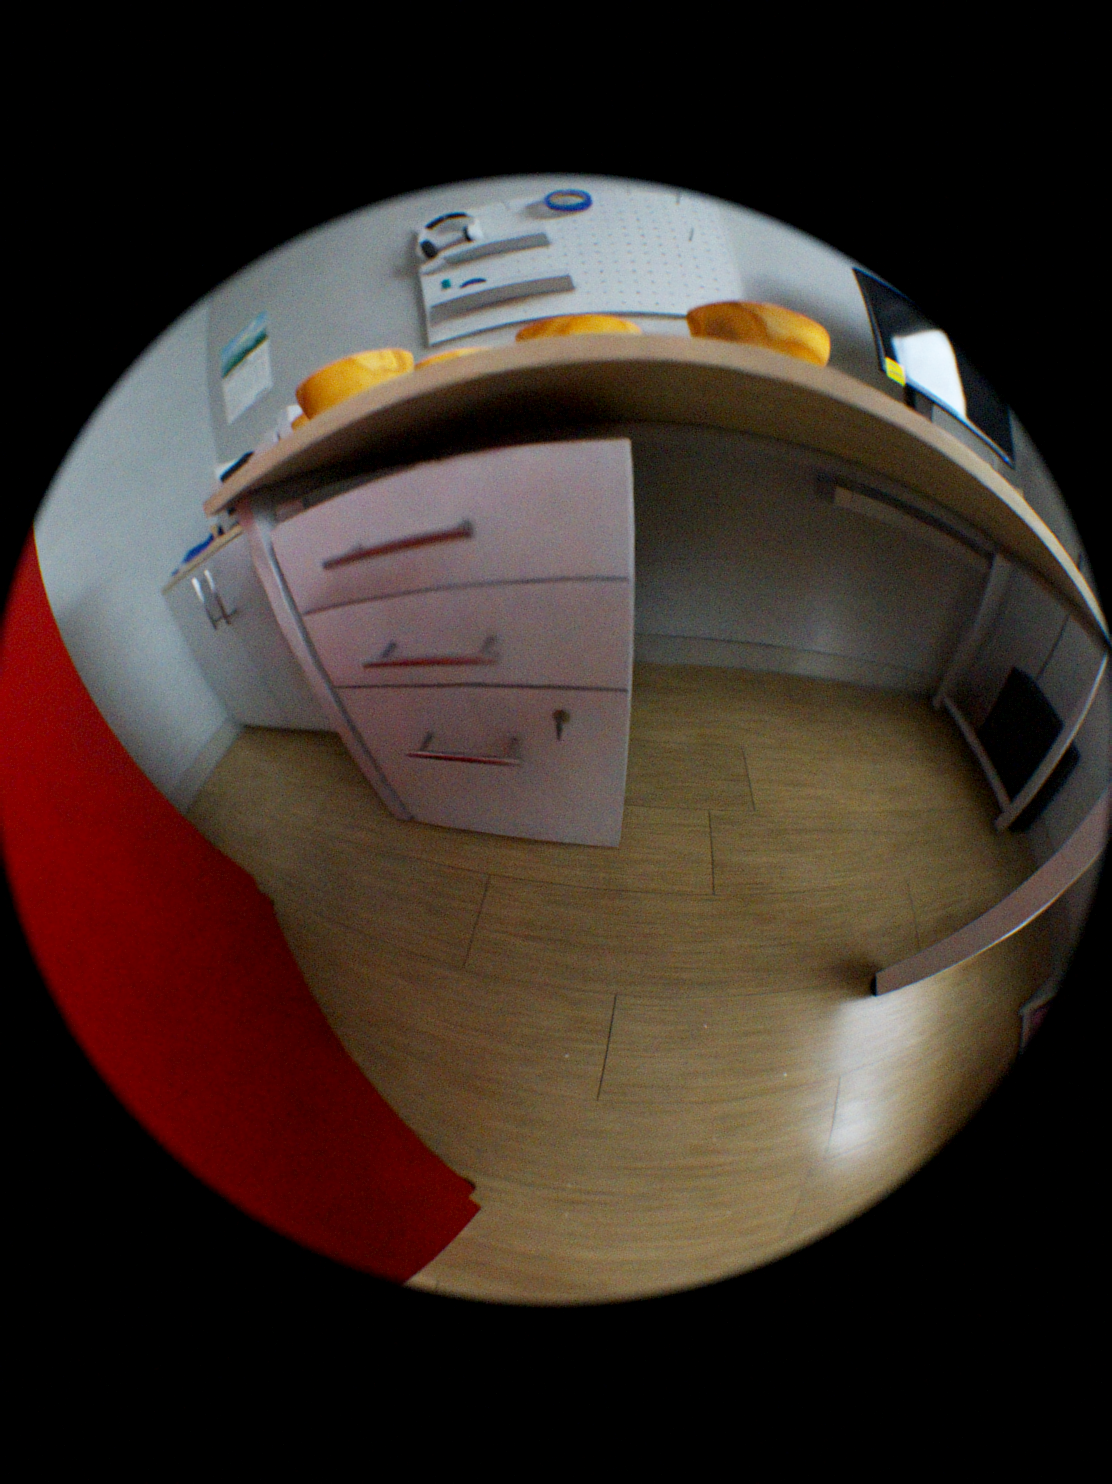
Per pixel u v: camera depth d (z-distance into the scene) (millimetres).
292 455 205
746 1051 360
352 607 364
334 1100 238
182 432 391
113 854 170
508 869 661
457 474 247
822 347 94
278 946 479
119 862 177
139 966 121
